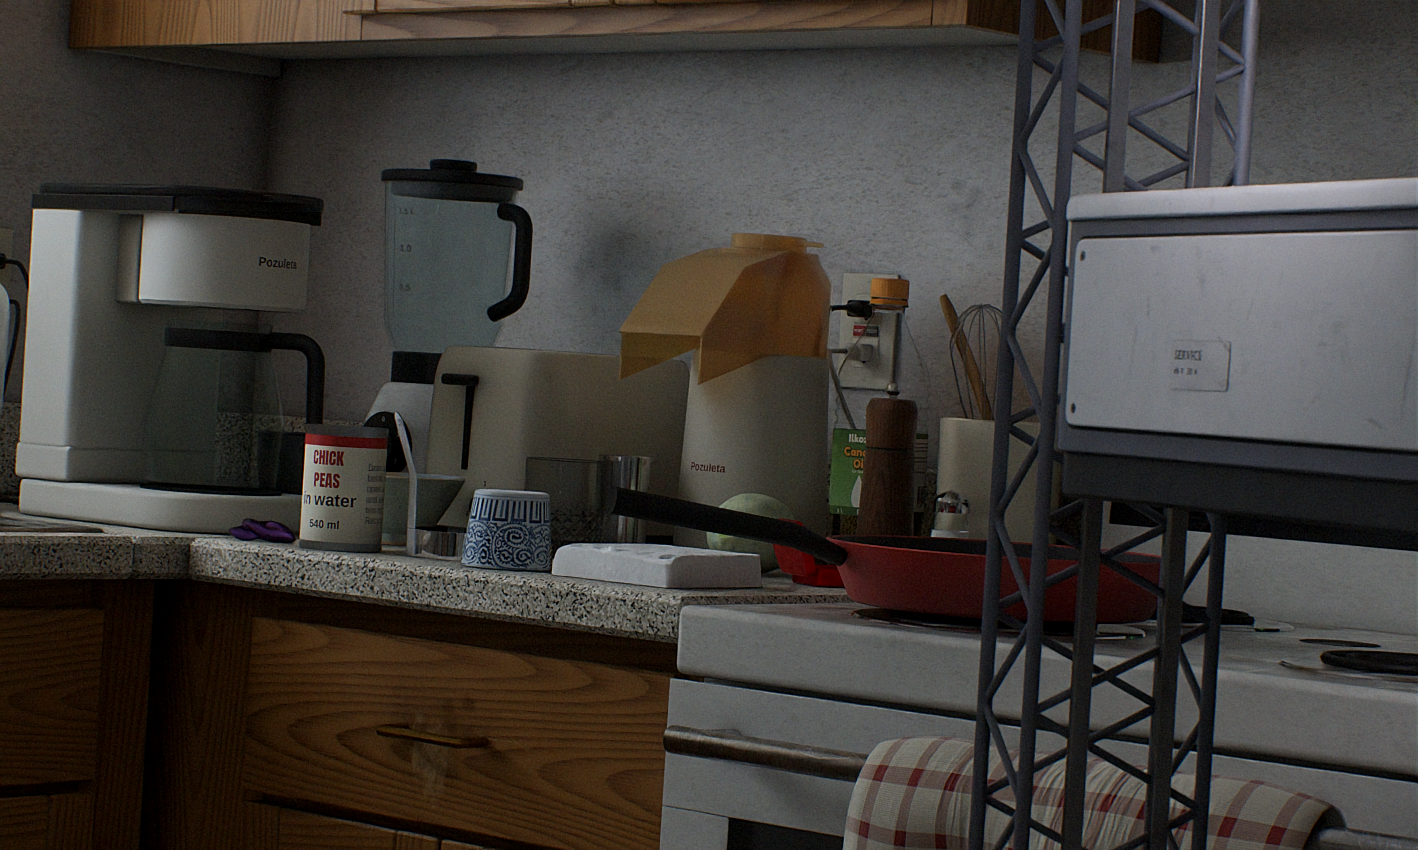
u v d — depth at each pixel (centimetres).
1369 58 304.8
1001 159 331.0
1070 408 181.4
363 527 306.2
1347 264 158.1
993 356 330.9
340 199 392.5
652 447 337.3
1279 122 310.7
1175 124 318.0
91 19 375.1
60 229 331.4
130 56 383.6
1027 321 328.4
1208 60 188.7
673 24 318.7
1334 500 159.3
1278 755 234.9
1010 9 301.1
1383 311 155.3
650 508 258.8
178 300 322.5
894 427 308.7
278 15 354.9
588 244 366.6
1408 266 153.7
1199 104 188.6
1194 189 171.7
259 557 305.9
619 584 283.5
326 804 302.8
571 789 283.3
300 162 397.1
